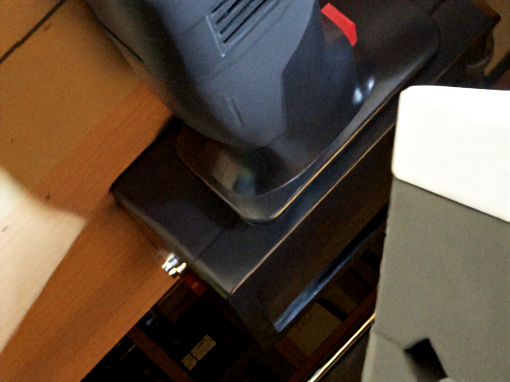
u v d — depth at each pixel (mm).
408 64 382
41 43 290
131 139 378
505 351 57
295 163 372
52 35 291
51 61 300
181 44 258
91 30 305
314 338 3394
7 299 395
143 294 513
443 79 391
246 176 376
